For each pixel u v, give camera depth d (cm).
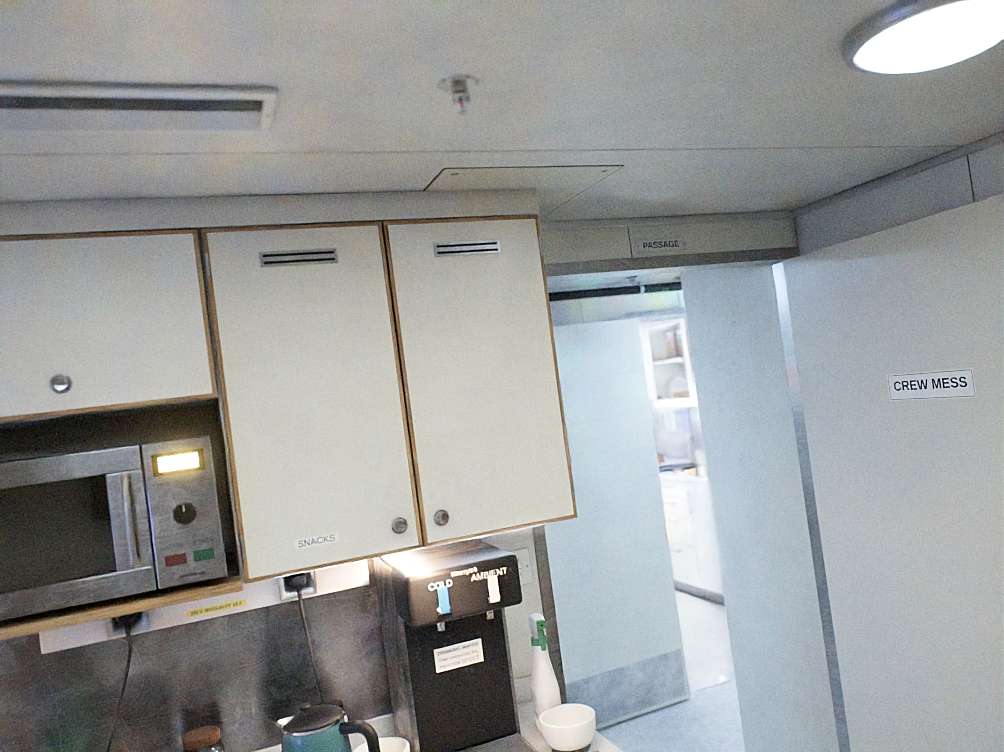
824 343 233.1
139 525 141.0
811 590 261.0
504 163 156.8
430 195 169.3
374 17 91.8
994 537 188.0
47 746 167.3
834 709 254.3
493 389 171.7
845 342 225.2
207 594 143.8
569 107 129.9
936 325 196.2
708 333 296.6
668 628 408.3
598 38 105.2
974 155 191.3
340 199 162.3
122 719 172.6
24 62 91.9
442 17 93.9
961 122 171.1
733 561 298.3
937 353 196.8
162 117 110.7
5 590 140.5
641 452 409.1
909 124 167.2
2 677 165.2
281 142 128.8
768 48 116.2
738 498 291.2
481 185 170.1
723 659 460.3
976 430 189.1
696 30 106.7
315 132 126.3
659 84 124.9
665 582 409.5
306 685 186.8
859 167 201.1
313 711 156.7
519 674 206.5
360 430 160.8
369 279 163.4
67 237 143.9
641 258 227.4
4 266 140.1
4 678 165.3
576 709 180.7
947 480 198.4
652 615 404.9
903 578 215.4
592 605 391.2
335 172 148.5
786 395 261.3
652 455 411.7
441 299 168.8
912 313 202.5
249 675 182.4
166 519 142.7
